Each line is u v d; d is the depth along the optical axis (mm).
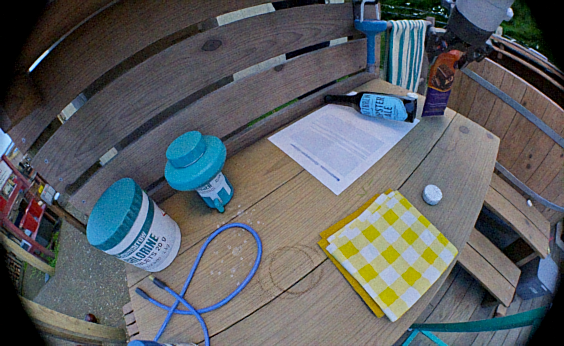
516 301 452
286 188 324
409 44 629
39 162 147
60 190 194
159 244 236
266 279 230
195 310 202
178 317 202
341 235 245
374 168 316
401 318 162
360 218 254
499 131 594
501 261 547
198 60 261
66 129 169
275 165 365
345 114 434
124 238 183
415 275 181
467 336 500
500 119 566
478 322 234
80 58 137
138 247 203
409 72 749
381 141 354
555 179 326
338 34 380
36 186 811
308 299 205
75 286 1033
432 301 720
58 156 173
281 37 317
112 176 264
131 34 172
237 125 380
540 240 358
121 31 159
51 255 1235
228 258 258
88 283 1067
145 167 302
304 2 405
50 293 920
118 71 246
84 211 246
